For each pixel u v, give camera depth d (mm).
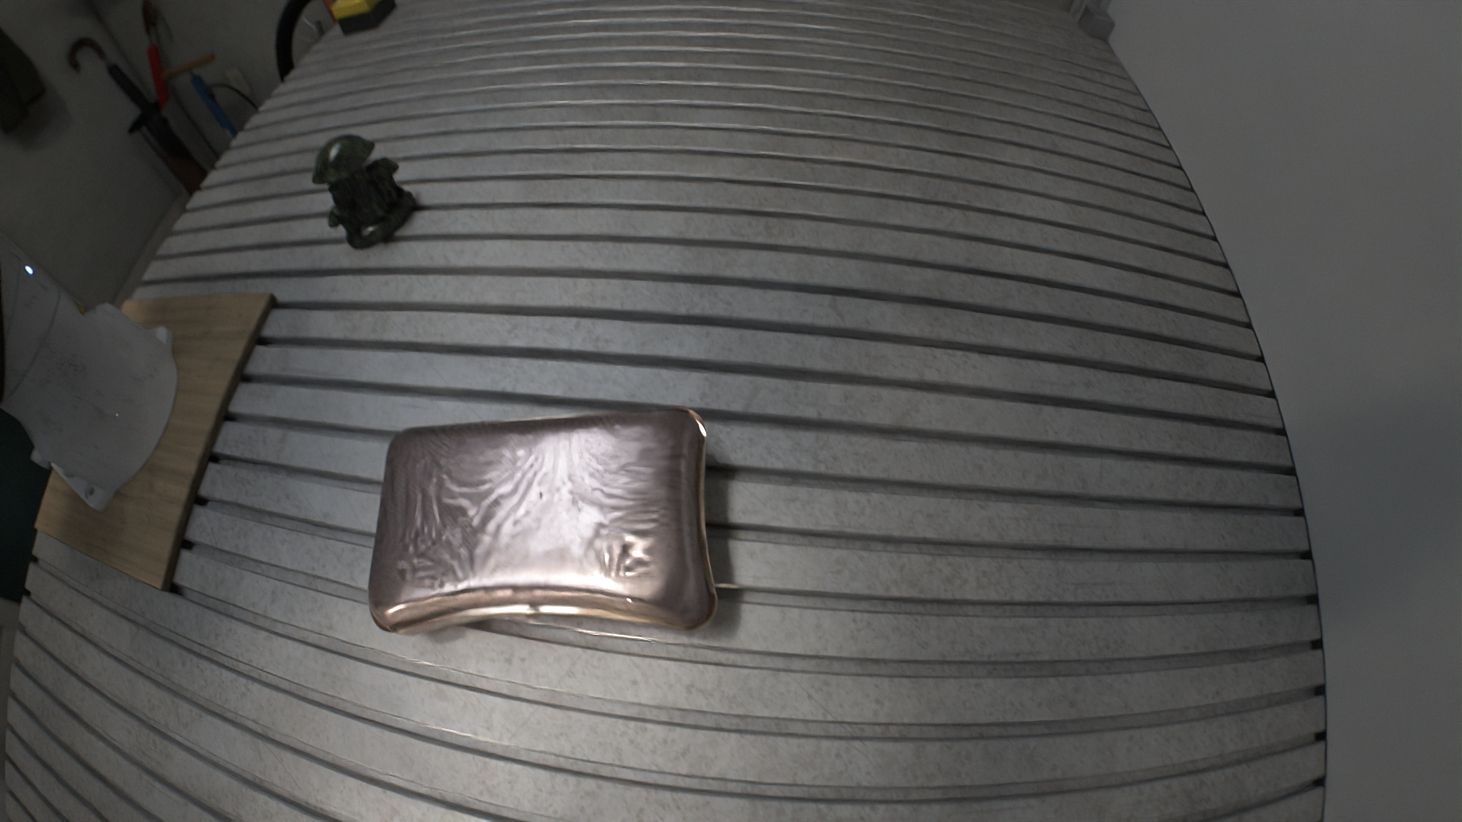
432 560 275
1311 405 340
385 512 286
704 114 505
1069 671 314
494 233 445
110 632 293
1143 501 354
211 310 408
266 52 1187
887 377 387
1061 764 280
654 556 279
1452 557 186
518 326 404
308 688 295
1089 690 298
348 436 380
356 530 340
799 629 319
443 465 299
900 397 380
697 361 393
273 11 1066
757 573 332
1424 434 222
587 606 281
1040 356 403
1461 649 162
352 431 379
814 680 307
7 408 220
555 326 403
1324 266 319
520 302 413
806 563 335
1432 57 156
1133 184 486
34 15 591
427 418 373
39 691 258
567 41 575
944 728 304
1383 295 258
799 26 588
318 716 287
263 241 455
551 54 571
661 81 532
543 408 377
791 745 292
